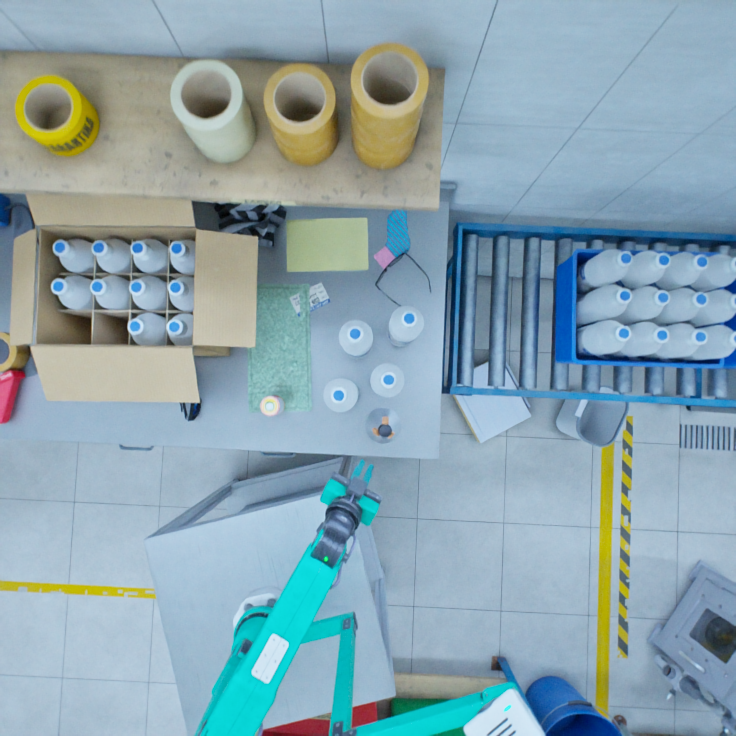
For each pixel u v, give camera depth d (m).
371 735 0.761
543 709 1.862
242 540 1.268
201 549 1.267
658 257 1.062
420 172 0.761
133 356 0.992
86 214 0.982
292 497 1.859
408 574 2.075
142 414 1.254
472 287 1.319
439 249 1.272
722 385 1.309
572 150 1.011
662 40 0.691
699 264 1.063
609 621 2.066
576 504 2.087
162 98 0.765
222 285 1.013
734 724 1.706
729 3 0.622
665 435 2.099
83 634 2.063
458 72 0.780
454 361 1.265
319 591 0.753
